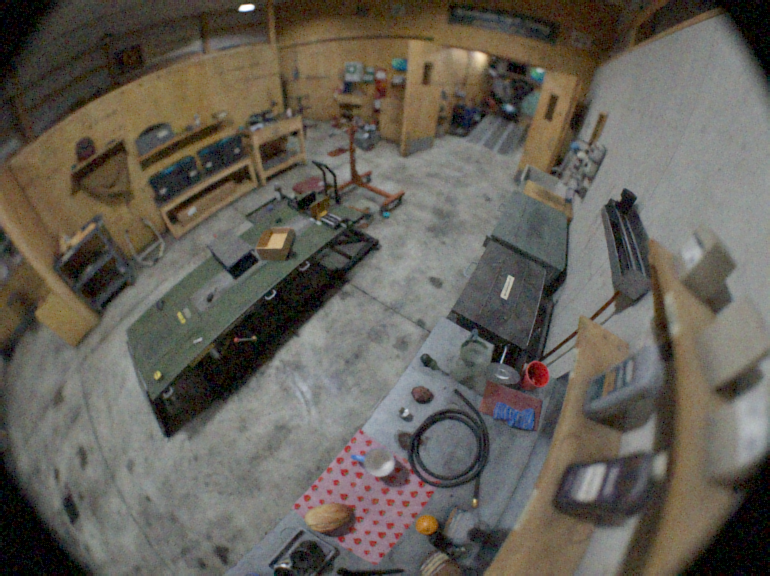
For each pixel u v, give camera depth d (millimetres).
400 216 2991
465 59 4953
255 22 3928
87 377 1177
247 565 321
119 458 846
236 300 1431
